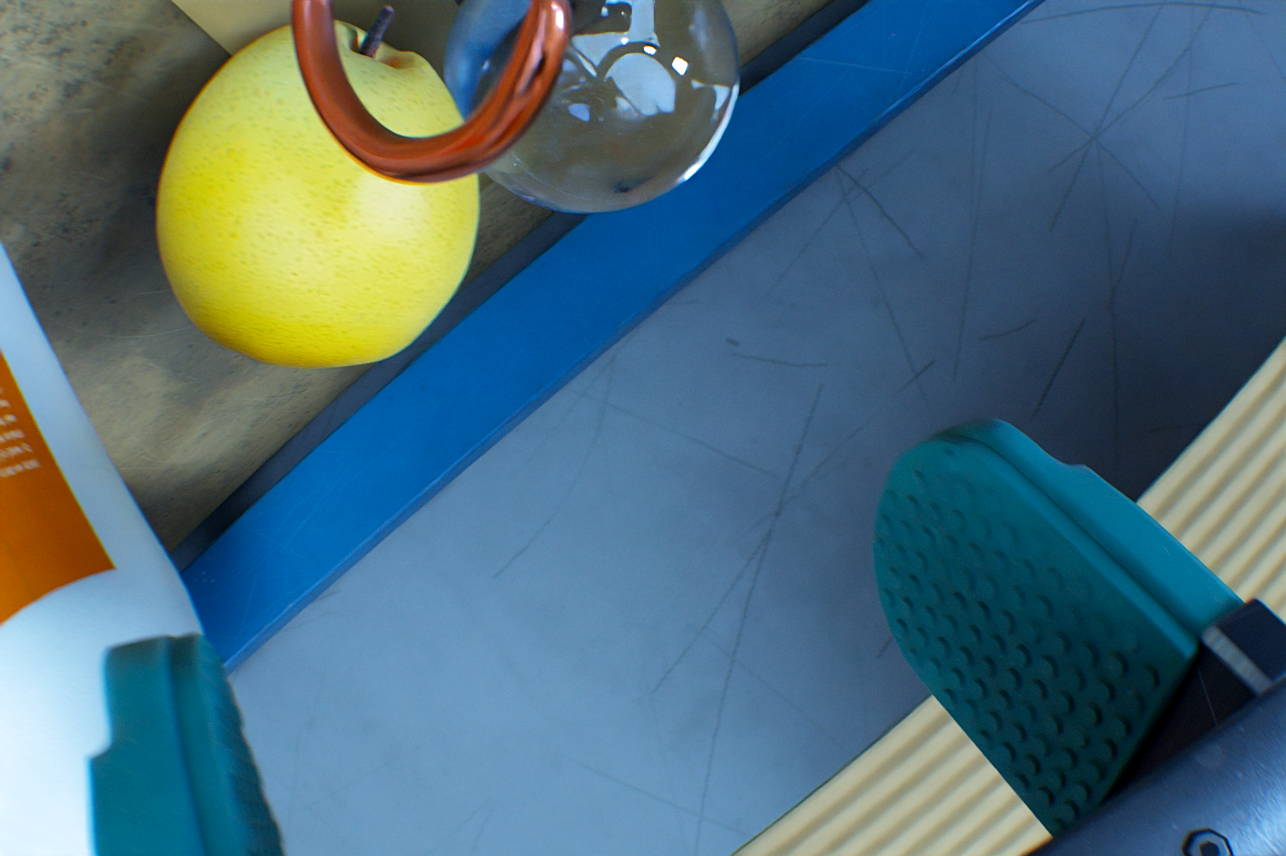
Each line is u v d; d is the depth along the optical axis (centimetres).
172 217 21.3
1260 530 22.0
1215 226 47.0
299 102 20.7
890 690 45.1
